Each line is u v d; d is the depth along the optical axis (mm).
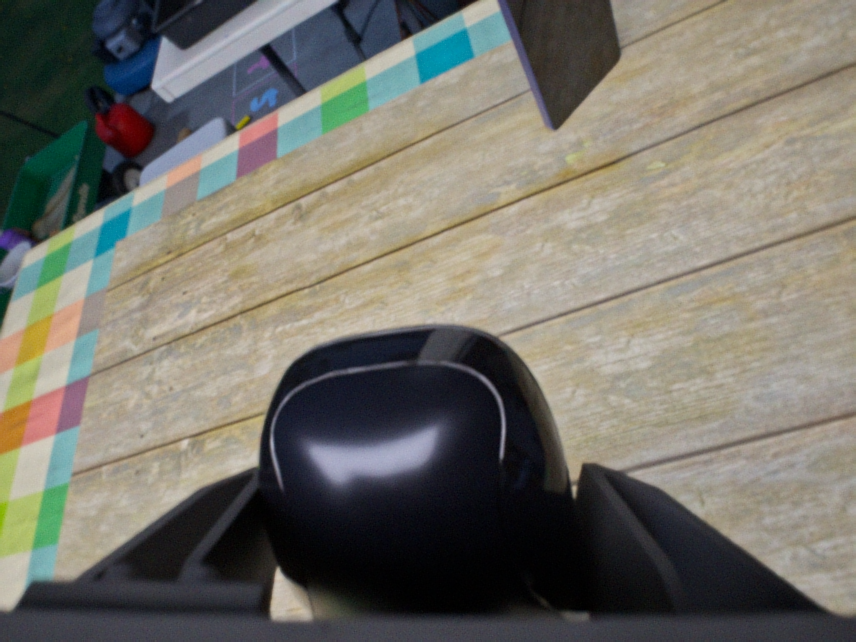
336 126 529
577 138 391
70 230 694
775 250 299
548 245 365
